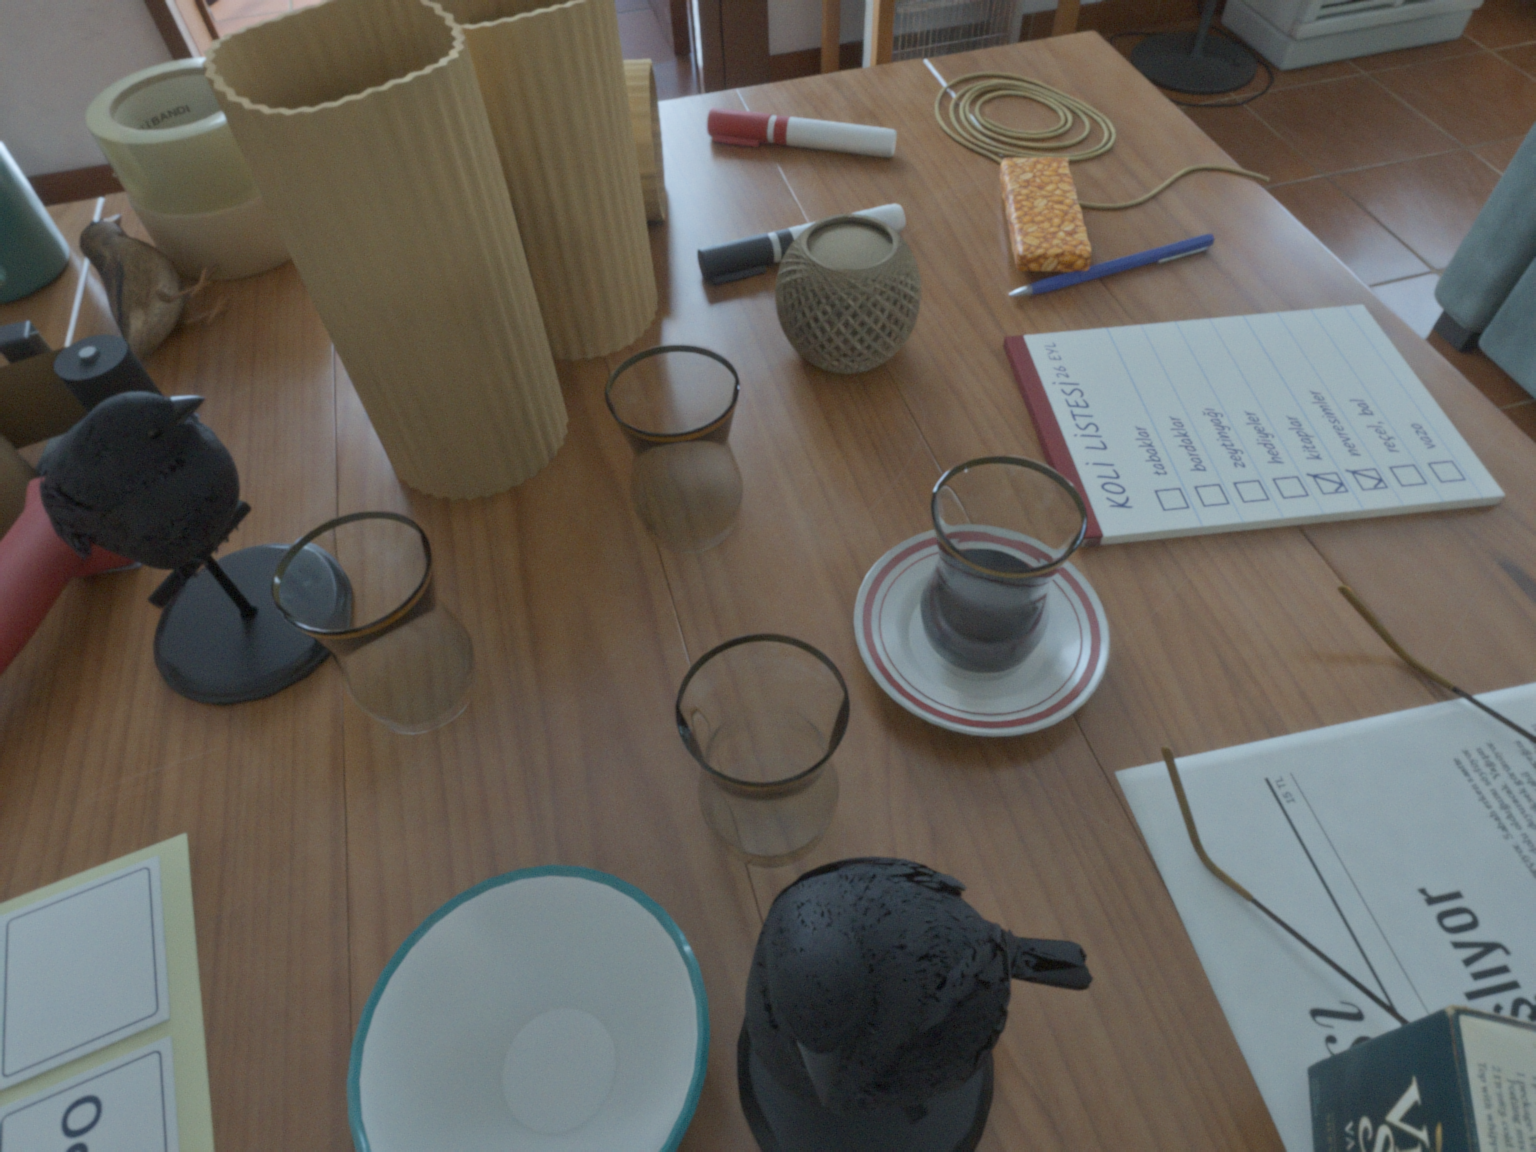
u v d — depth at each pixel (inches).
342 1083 13.32
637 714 16.64
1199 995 13.74
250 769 16.18
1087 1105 12.96
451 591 18.30
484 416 18.27
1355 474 19.18
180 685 16.85
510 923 13.41
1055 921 14.40
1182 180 25.92
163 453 13.69
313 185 14.31
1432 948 14.05
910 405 21.02
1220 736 16.15
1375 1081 11.33
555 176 18.71
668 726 16.49
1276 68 88.49
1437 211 74.77
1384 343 21.46
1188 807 14.77
